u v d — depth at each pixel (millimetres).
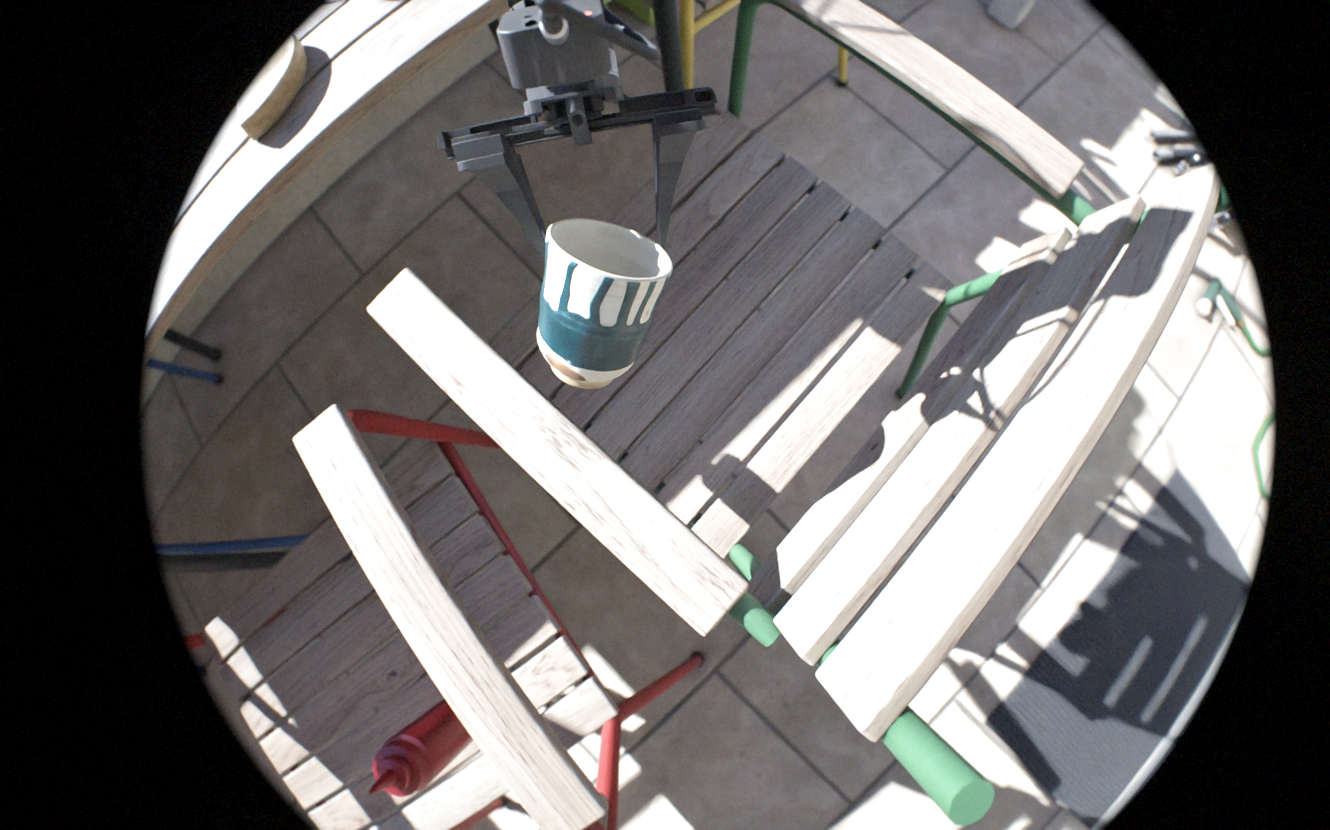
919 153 1148
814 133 1156
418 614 344
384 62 350
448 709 463
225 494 1016
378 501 358
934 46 1207
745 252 632
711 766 930
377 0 364
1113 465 1024
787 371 606
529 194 314
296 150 337
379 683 545
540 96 264
